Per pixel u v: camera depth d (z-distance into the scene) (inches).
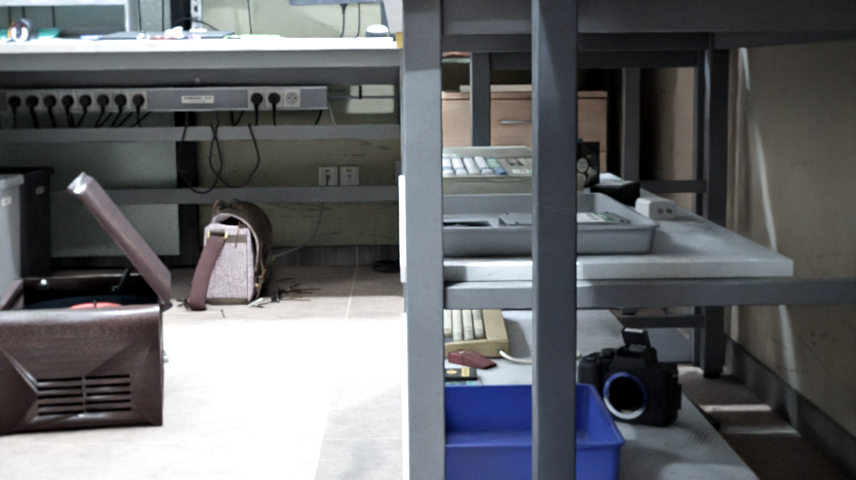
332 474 79.12
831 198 80.77
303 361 110.28
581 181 70.74
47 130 150.27
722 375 103.51
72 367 88.62
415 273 51.57
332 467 80.53
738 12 50.77
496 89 128.41
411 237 51.37
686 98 120.99
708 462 61.64
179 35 134.16
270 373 106.00
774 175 92.97
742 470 60.36
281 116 163.08
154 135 150.62
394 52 128.64
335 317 129.99
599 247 55.34
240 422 91.18
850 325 77.68
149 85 156.48
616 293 52.18
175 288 148.78
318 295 142.99
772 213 93.60
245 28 161.51
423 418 52.38
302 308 135.18
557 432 48.44
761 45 85.97
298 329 124.11
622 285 52.16
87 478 78.89
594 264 53.36
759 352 97.52
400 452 83.54
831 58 80.40
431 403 52.30
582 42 98.79
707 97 99.82
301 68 156.61
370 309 134.16
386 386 101.16
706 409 93.23
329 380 103.35
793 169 88.47
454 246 55.07
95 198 94.21
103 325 88.67
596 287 52.13
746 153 100.38
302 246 162.49
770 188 94.02
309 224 165.01
